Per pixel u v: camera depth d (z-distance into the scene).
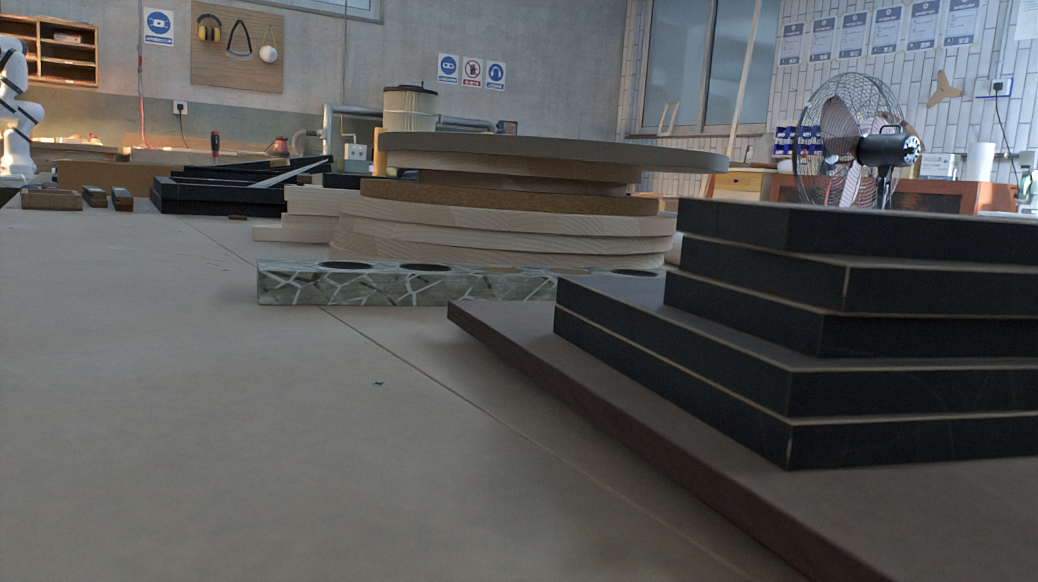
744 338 0.255
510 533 0.221
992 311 0.236
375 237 0.748
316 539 0.210
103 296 0.538
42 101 4.866
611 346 0.327
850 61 4.974
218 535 0.208
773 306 0.246
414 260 0.726
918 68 4.578
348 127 5.869
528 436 0.306
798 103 5.334
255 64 5.445
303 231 1.003
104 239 0.884
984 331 0.244
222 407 0.315
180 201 1.333
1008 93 4.130
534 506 0.240
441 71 6.165
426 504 0.236
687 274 0.299
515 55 6.475
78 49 4.888
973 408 0.237
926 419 0.229
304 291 0.555
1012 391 0.240
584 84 6.865
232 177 1.744
